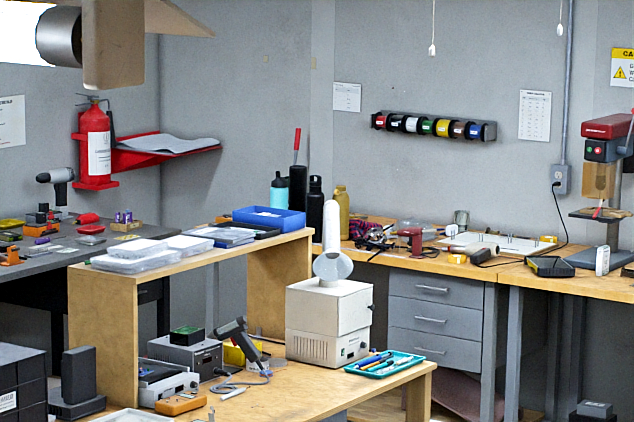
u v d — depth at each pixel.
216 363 5.140
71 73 7.485
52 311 6.924
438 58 7.181
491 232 7.133
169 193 8.093
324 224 5.071
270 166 7.749
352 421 7.603
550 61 6.908
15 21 0.755
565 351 7.119
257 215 5.419
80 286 4.874
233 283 7.989
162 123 8.036
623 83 6.752
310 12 7.479
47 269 6.465
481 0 7.023
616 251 6.715
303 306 5.300
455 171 7.239
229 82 7.784
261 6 7.612
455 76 7.154
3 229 7.034
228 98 7.804
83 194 7.665
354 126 7.468
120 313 4.812
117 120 7.788
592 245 6.962
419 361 5.361
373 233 6.801
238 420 4.778
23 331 7.464
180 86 7.938
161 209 8.137
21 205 7.340
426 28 7.185
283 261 5.547
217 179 7.925
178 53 7.909
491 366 6.584
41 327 7.558
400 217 7.429
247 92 7.741
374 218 7.429
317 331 5.289
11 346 4.300
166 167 8.073
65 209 7.310
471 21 7.066
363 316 5.355
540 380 7.209
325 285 5.321
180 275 8.151
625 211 6.552
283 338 5.606
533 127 6.999
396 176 7.401
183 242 5.094
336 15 7.411
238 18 7.691
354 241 6.896
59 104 7.449
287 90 7.622
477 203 7.212
